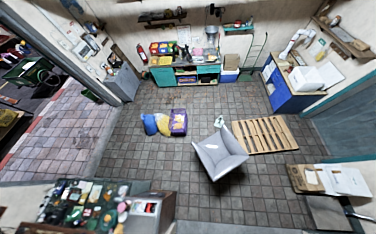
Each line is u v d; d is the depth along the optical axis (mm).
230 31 2575
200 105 3037
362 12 1544
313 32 2027
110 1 2182
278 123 2568
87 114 3243
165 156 2444
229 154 1915
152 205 1260
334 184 1631
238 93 3125
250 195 1971
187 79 3211
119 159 2501
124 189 1514
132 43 2912
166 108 3089
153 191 1877
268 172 2120
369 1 1472
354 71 1648
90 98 3321
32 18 1482
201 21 2427
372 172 1468
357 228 1604
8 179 2493
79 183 1621
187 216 1906
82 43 2070
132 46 2983
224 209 1908
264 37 2654
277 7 2162
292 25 2411
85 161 2553
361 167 1576
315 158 2162
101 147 2684
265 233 1717
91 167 2466
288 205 1856
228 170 1567
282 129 2398
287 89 2216
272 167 2155
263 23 2407
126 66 2952
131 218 1168
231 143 1789
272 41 2725
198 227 1823
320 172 1805
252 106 2875
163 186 2162
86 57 2146
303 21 2337
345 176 1531
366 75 1519
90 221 1367
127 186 1535
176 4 2192
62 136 2943
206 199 2001
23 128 3201
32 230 1013
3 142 3019
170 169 2304
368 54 1438
